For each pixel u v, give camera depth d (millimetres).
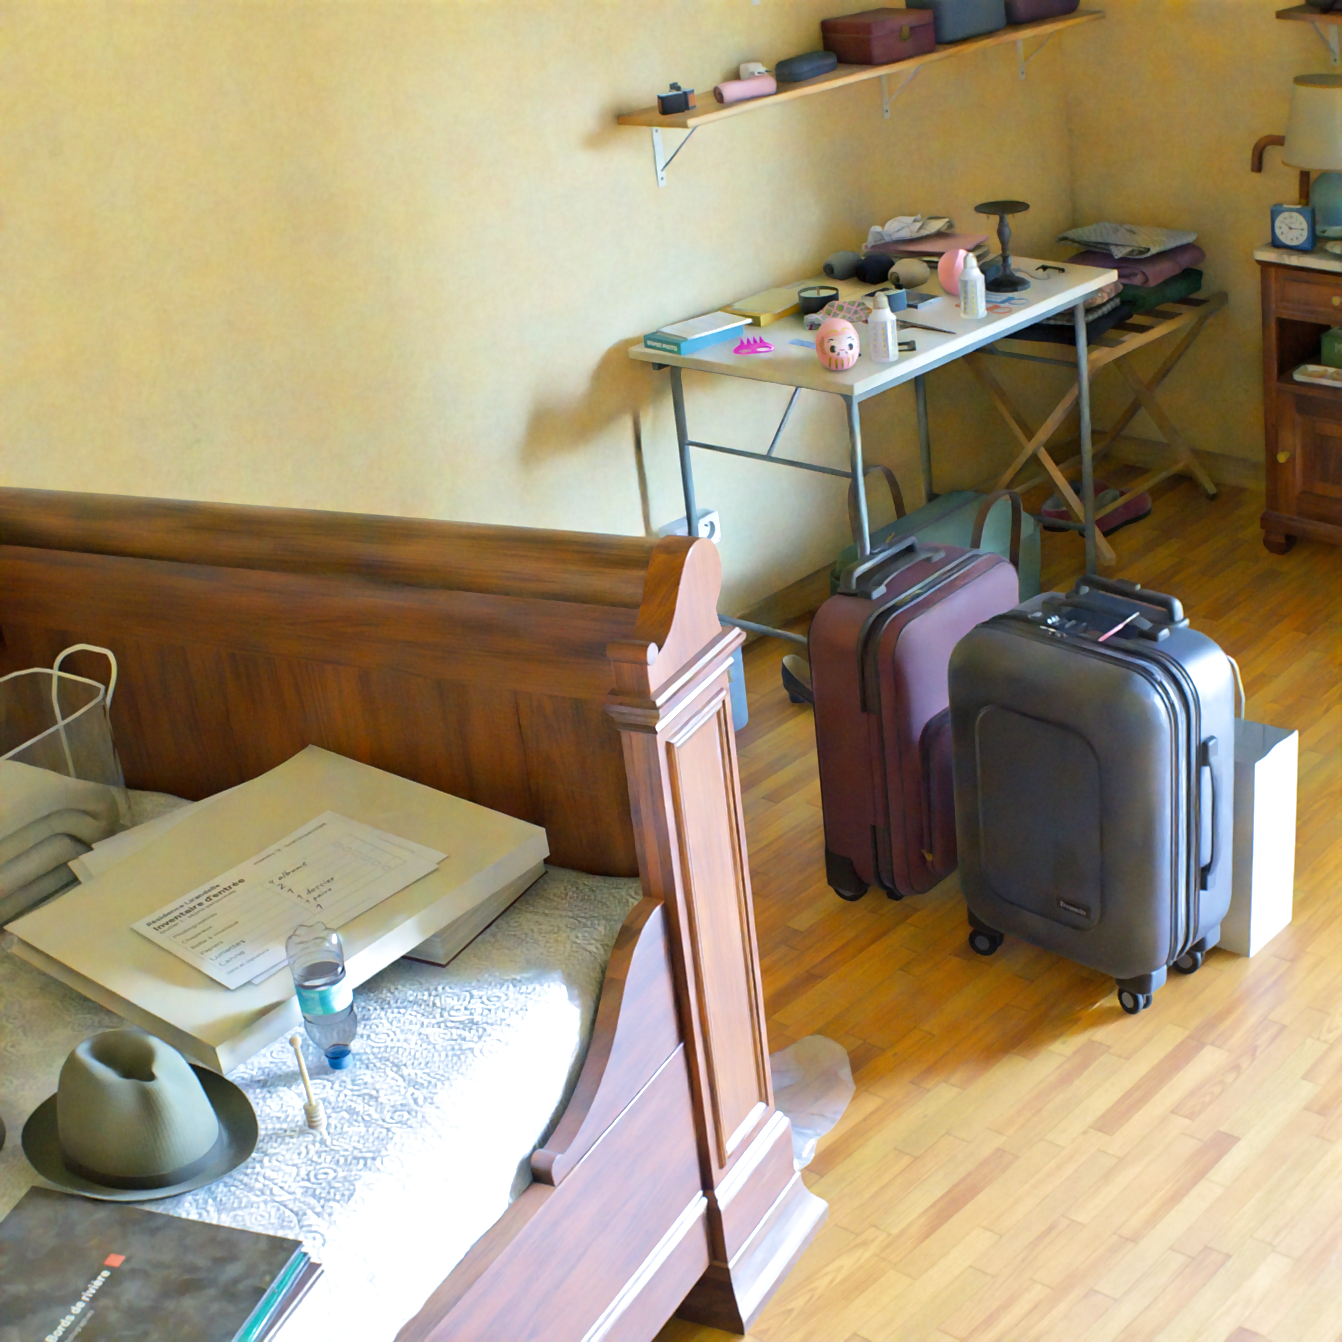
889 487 4760
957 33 4348
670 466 4226
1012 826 3115
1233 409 4976
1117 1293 2565
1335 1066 2932
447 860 2417
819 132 4335
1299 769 3744
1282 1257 2577
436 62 3570
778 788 3906
